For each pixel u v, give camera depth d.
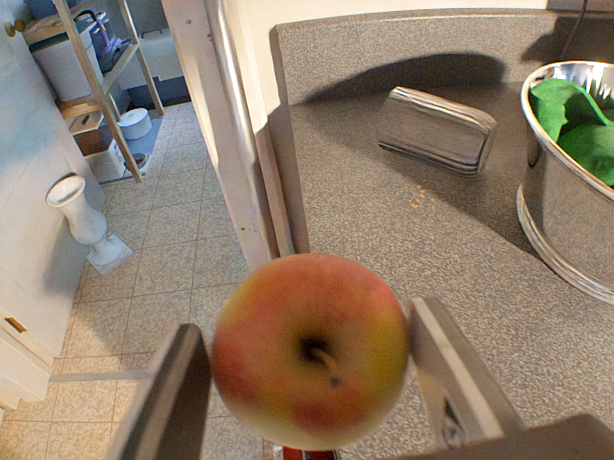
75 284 1.497
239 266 1.506
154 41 2.289
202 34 0.414
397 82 0.478
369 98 0.480
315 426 0.094
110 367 1.262
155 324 1.367
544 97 0.296
